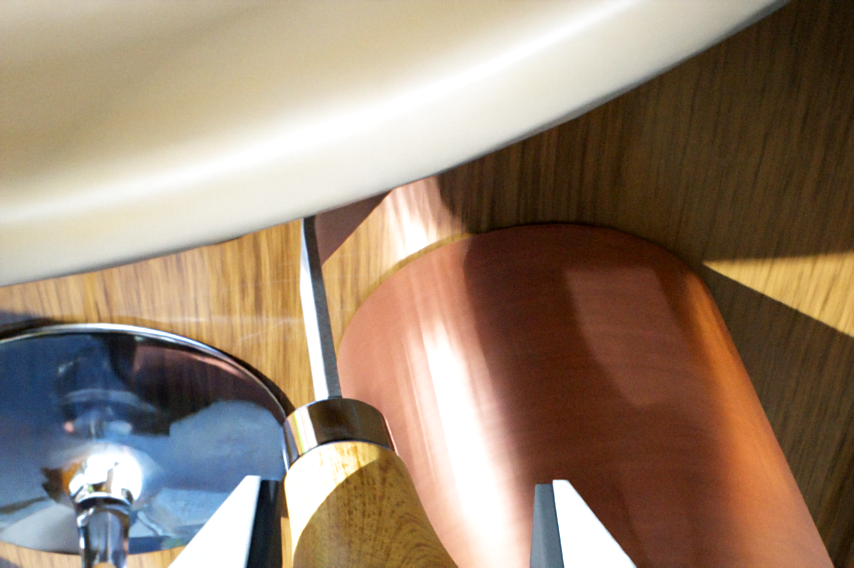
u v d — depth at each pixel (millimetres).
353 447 217
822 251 324
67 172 146
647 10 138
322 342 234
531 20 140
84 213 146
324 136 144
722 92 292
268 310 317
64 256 149
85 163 146
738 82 291
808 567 259
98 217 146
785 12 282
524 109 144
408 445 283
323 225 263
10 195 146
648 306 295
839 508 388
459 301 297
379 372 301
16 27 161
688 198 310
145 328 316
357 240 307
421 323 298
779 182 310
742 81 291
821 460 373
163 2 159
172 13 158
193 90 150
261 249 305
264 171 145
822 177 310
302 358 328
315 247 251
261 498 192
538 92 143
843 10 283
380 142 144
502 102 143
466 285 299
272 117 145
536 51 140
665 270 309
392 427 290
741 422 282
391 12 148
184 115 148
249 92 148
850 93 296
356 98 143
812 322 339
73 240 147
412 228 306
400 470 218
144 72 153
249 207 147
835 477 379
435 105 142
